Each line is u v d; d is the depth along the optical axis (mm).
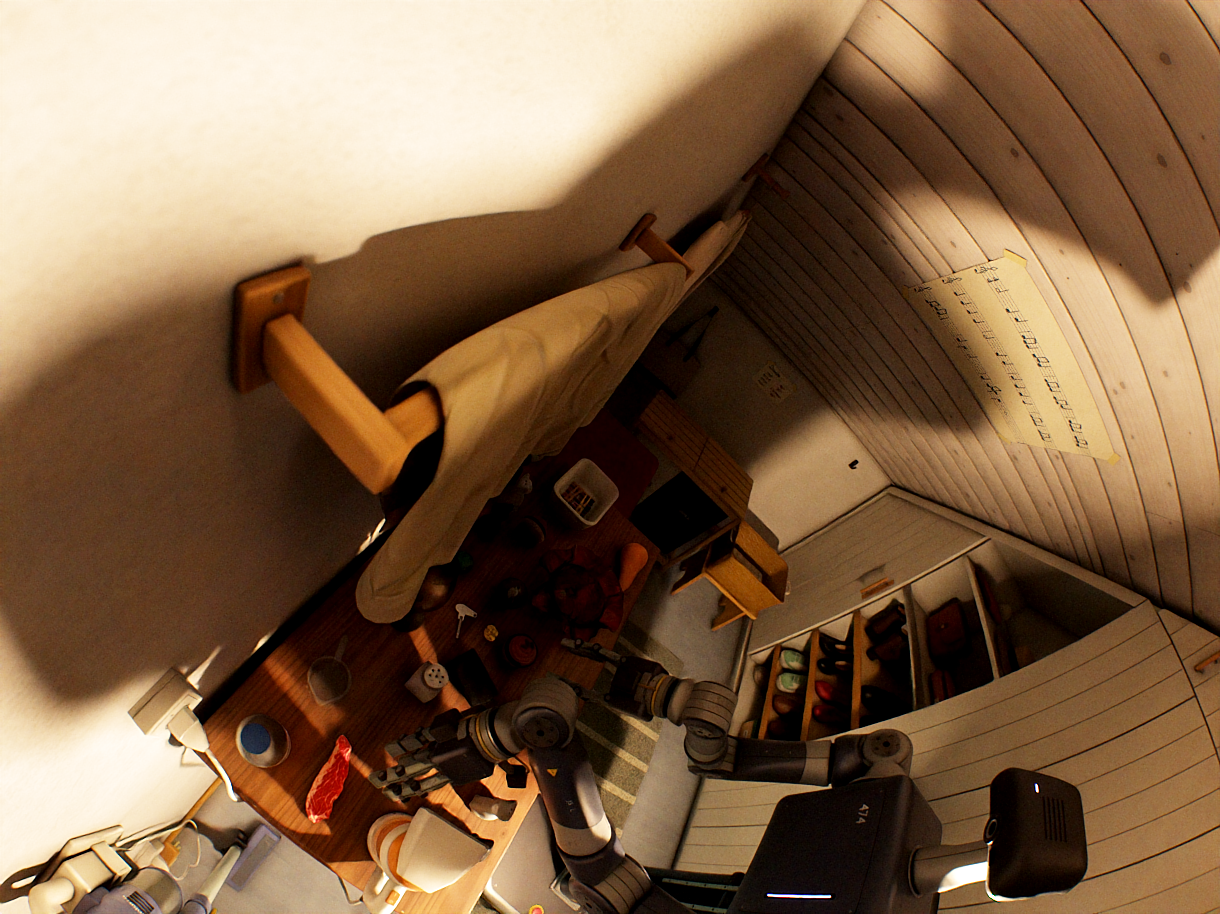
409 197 206
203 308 137
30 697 102
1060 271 491
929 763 1001
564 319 307
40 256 53
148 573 197
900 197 716
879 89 522
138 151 65
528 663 753
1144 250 305
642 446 1755
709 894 695
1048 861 219
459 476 260
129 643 203
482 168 236
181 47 52
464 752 413
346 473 426
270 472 284
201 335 145
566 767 423
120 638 189
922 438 1539
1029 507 1110
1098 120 243
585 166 338
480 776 419
